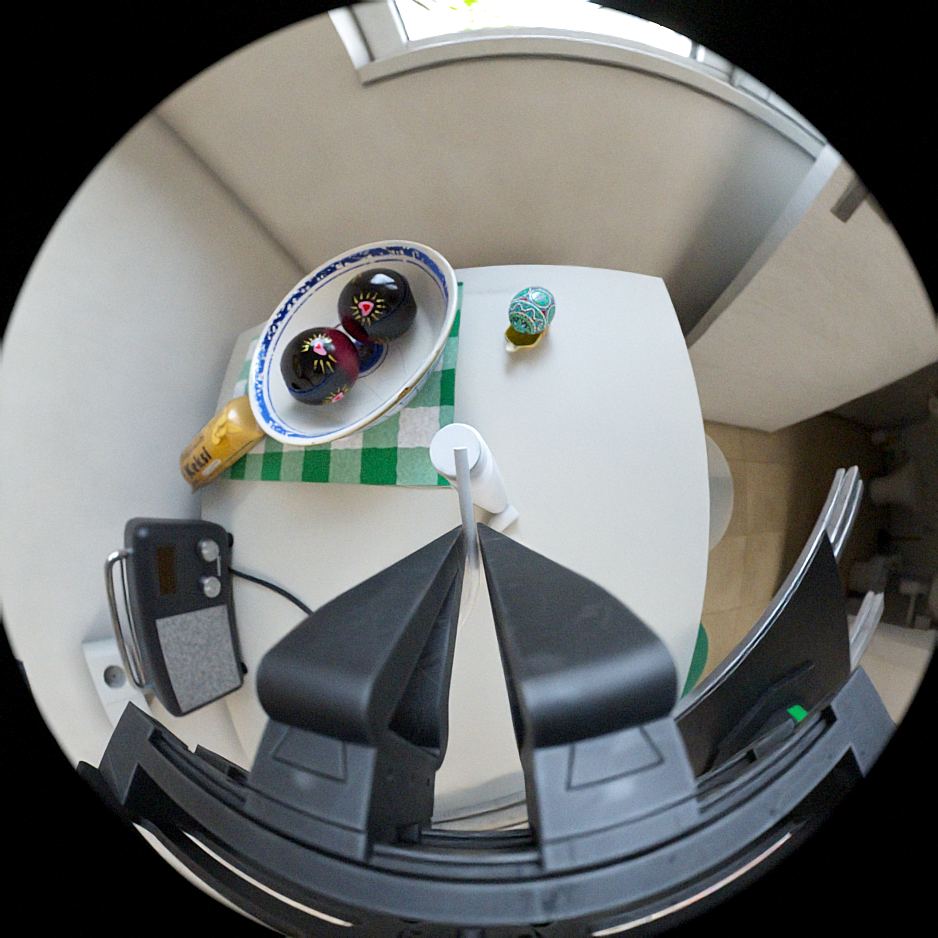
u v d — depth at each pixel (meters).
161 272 0.165
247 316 0.383
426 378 0.210
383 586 0.053
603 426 0.232
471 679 0.222
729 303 0.319
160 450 0.251
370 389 0.256
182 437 0.292
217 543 0.251
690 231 0.312
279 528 0.275
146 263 0.129
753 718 0.113
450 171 0.293
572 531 0.226
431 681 0.056
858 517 0.581
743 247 0.277
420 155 0.254
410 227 0.427
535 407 0.244
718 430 0.868
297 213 0.327
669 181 0.221
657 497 0.216
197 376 0.305
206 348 0.310
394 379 0.253
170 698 0.122
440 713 0.050
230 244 0.273
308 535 0.267
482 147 0.241
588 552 0.221
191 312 0.255
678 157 0.162
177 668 0.148
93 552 0.123
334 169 0.250
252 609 0.272
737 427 0.851
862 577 0.440
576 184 0.295
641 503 0.218
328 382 0.211
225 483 0.303
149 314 0.176
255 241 0.328
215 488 0.307
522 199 0.352
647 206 0.297
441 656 0.061
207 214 0.188
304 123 0.132
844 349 0.205
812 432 0.742
